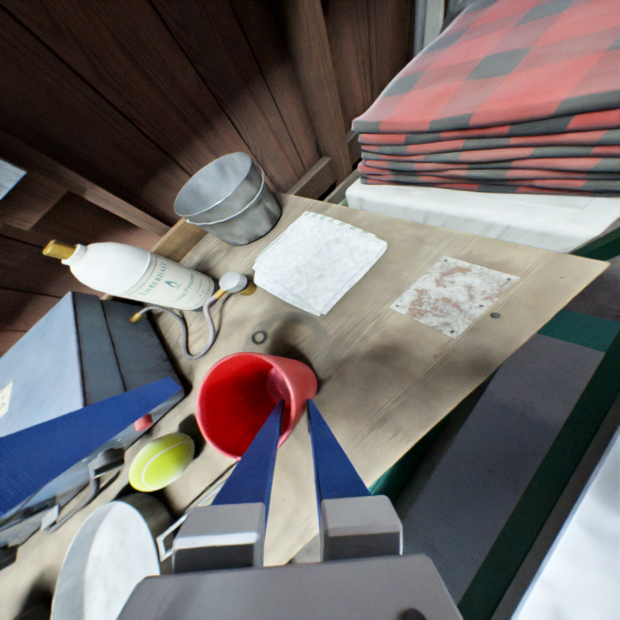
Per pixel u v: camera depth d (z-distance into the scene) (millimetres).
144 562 228
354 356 226
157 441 233
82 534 248
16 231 343
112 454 247
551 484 178
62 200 353
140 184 403
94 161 345
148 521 217
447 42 257
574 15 187
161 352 331
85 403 196
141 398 95
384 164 284
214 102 391
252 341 289
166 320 398
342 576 51
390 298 235
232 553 58
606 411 176
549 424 446
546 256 191
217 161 343
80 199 365
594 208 203
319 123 522
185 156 418
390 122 238
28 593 276
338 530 61
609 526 144
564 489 168
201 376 305
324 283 236
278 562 182
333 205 336
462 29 256
